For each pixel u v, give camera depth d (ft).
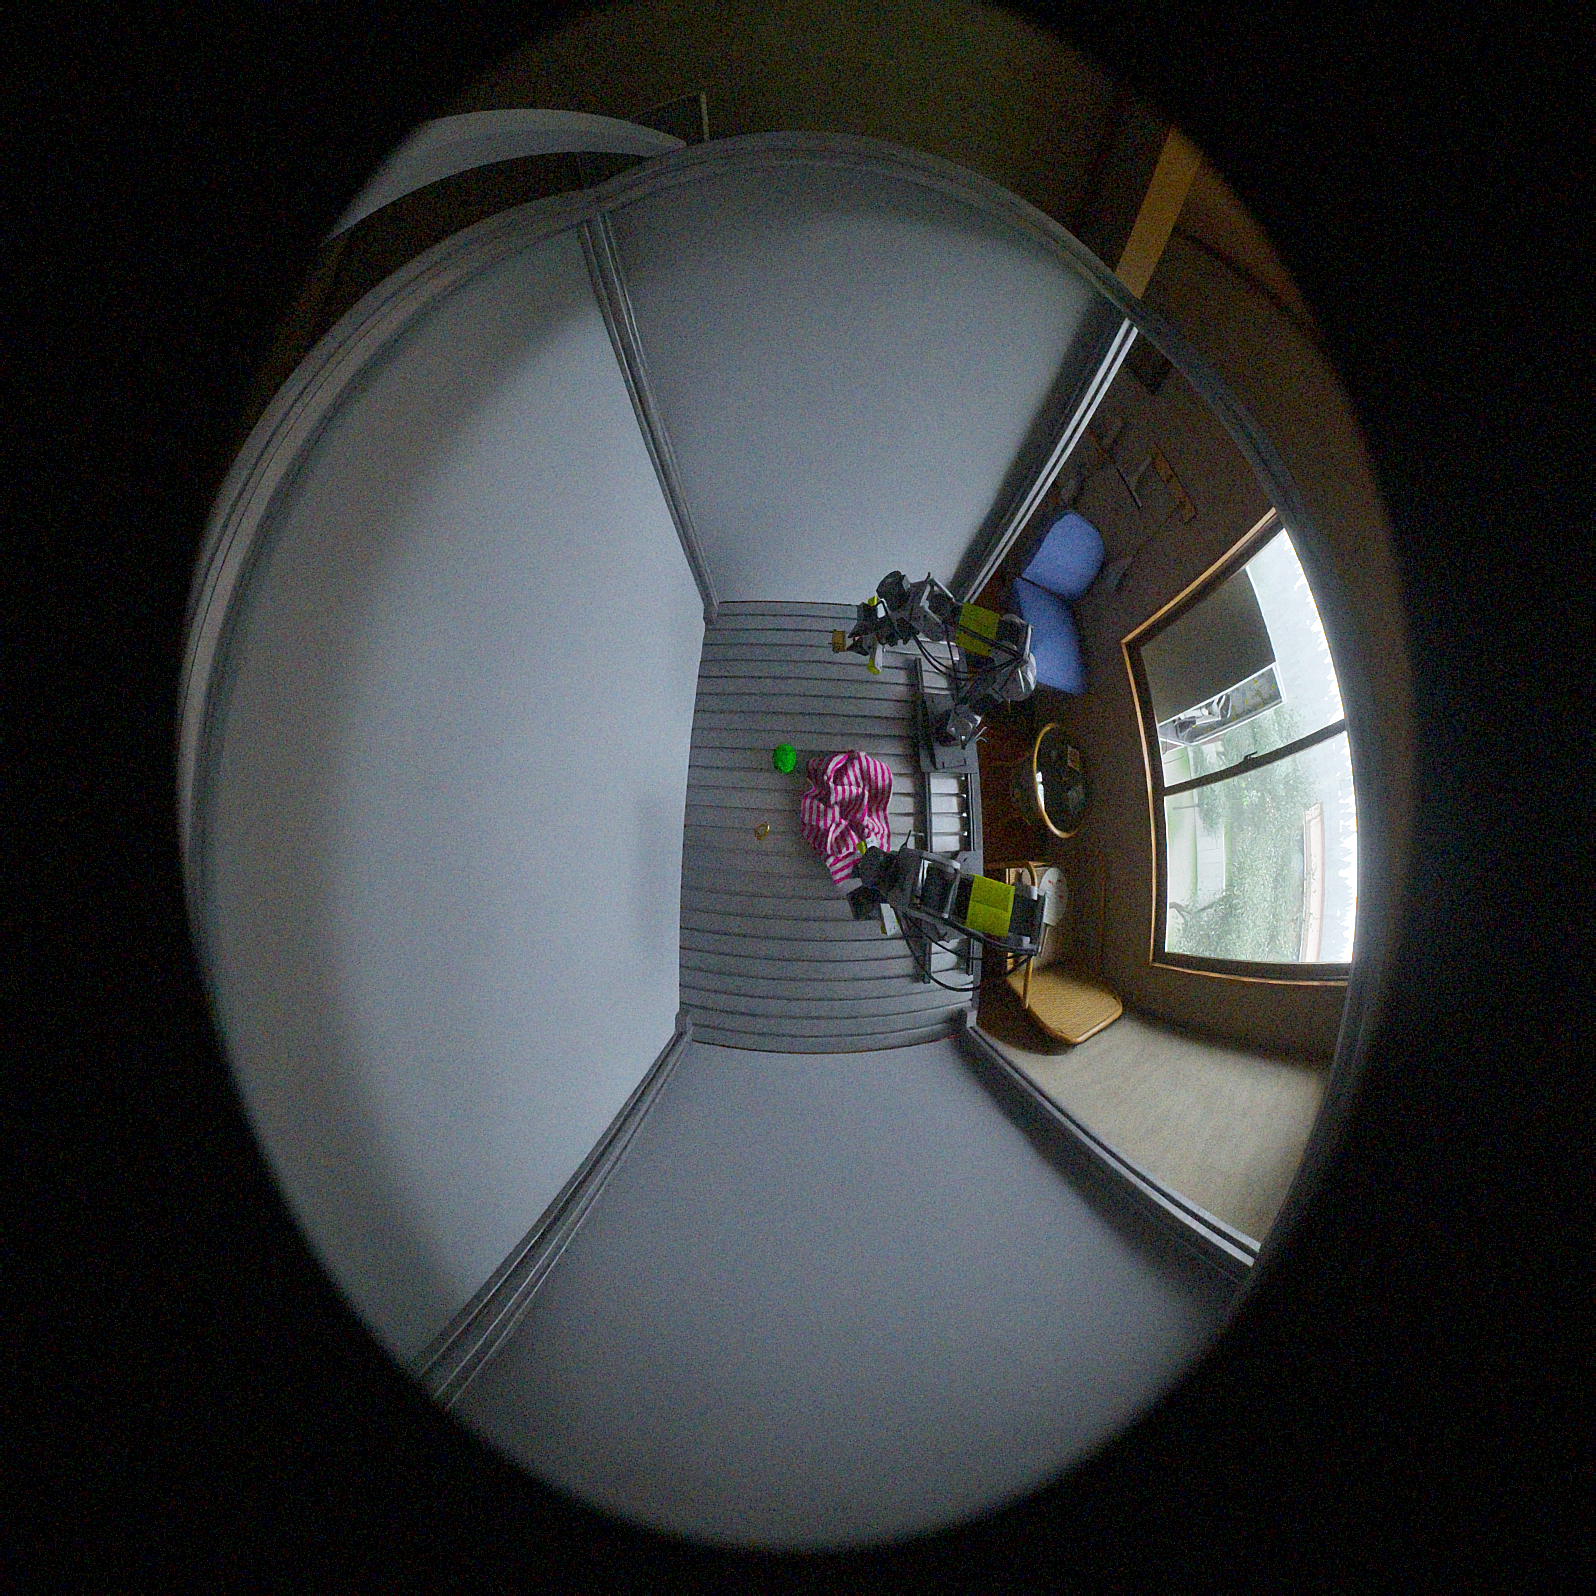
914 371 1.079
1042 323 0.564
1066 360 0.653
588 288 0.479
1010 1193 0.632
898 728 2.755
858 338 0.976
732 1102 1.562
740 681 2.843
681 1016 2.129
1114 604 2.943
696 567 2.445
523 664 0.805
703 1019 2.228
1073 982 2.872
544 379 0.533
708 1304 0.329
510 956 0.682
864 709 2.790
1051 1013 2.542
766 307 0.852
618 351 0.840
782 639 2.934
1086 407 0.763
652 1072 1.540
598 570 1.197
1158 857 2.211
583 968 1.101
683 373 1.116
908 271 0.619
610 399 0.949
